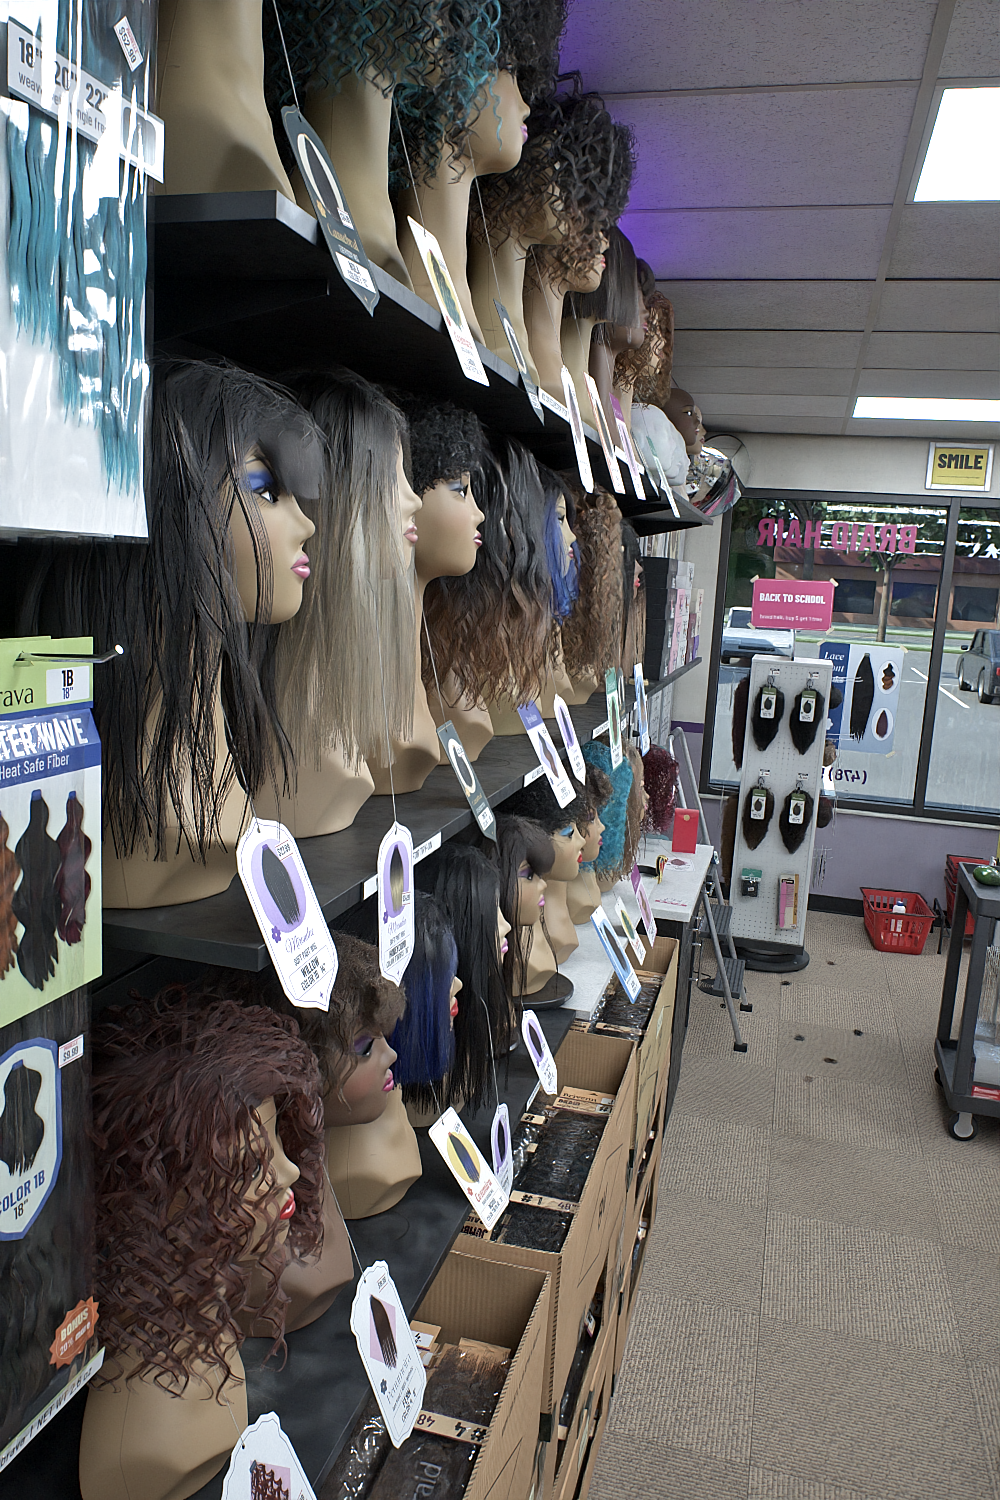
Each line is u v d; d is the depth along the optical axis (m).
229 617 0.805
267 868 0.851
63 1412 1.093
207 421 0.824
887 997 4.961
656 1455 2.263
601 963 2.492
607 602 2.108
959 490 5.732
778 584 6.133
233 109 0.822
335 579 1.050
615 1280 2.232
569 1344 1.622
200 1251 0.955
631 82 1.840
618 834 2.700
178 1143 0.889
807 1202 3.253
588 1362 2.098
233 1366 1.055
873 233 2.542
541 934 2.229
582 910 2.736
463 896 1.647
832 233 2.565
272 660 1.027
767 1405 2.422
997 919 3.790
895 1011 4.798
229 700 1.052
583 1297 1.729
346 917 1.409
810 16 1.589
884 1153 3.565
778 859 5.138
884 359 3.906
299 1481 1.007
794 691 5.010
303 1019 1.145
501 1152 1.666
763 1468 2.243
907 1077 4.142
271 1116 0.988
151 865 0.864
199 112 0.806
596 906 2.760
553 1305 1.488
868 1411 2.418
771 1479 2.215
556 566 1.848
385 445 1.089
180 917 0.865
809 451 5.905
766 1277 2.883
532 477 1.553
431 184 1.376
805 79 1.785
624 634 2.417
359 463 1.062
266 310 0.890
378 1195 1.444
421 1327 1.473
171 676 0.809
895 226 2.470
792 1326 2.693
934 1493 2.197
